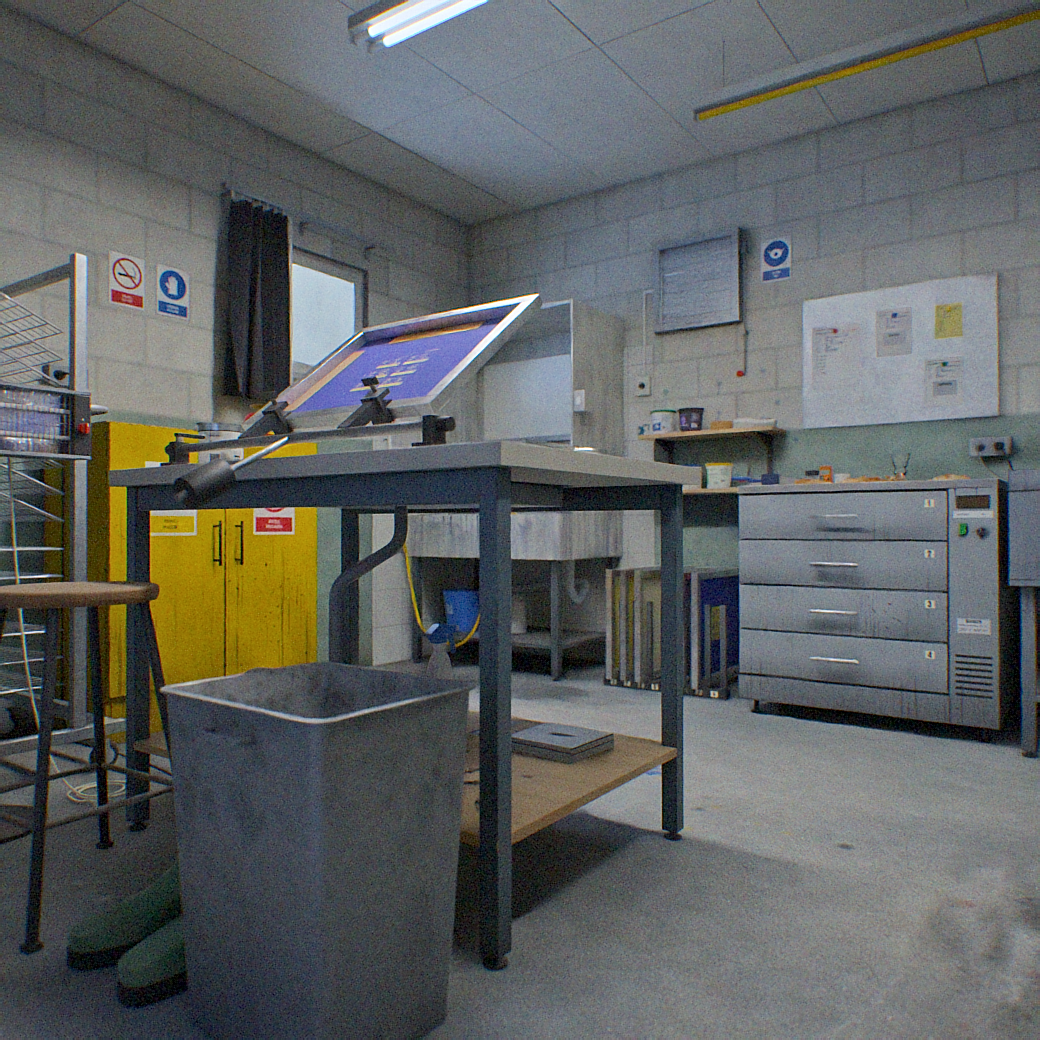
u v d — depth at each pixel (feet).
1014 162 11.267
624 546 14.651
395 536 6.565
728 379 13.585
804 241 12.888
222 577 10.306
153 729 9.620
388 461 4.879
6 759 8.686
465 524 13.964
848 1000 4.252
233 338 11.457
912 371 11.942
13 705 9.572
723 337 13.639
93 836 6.520
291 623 11.172
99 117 10.619
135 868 5.908
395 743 3.707
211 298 11.932
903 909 5.260
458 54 10.688
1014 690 10.562
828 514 10.160
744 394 13.428
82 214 10.435
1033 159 11.140
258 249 12.010
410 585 14.562
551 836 6.507
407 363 6.576
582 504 6.917
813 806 7.196
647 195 14.453
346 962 3.533
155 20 9.962
